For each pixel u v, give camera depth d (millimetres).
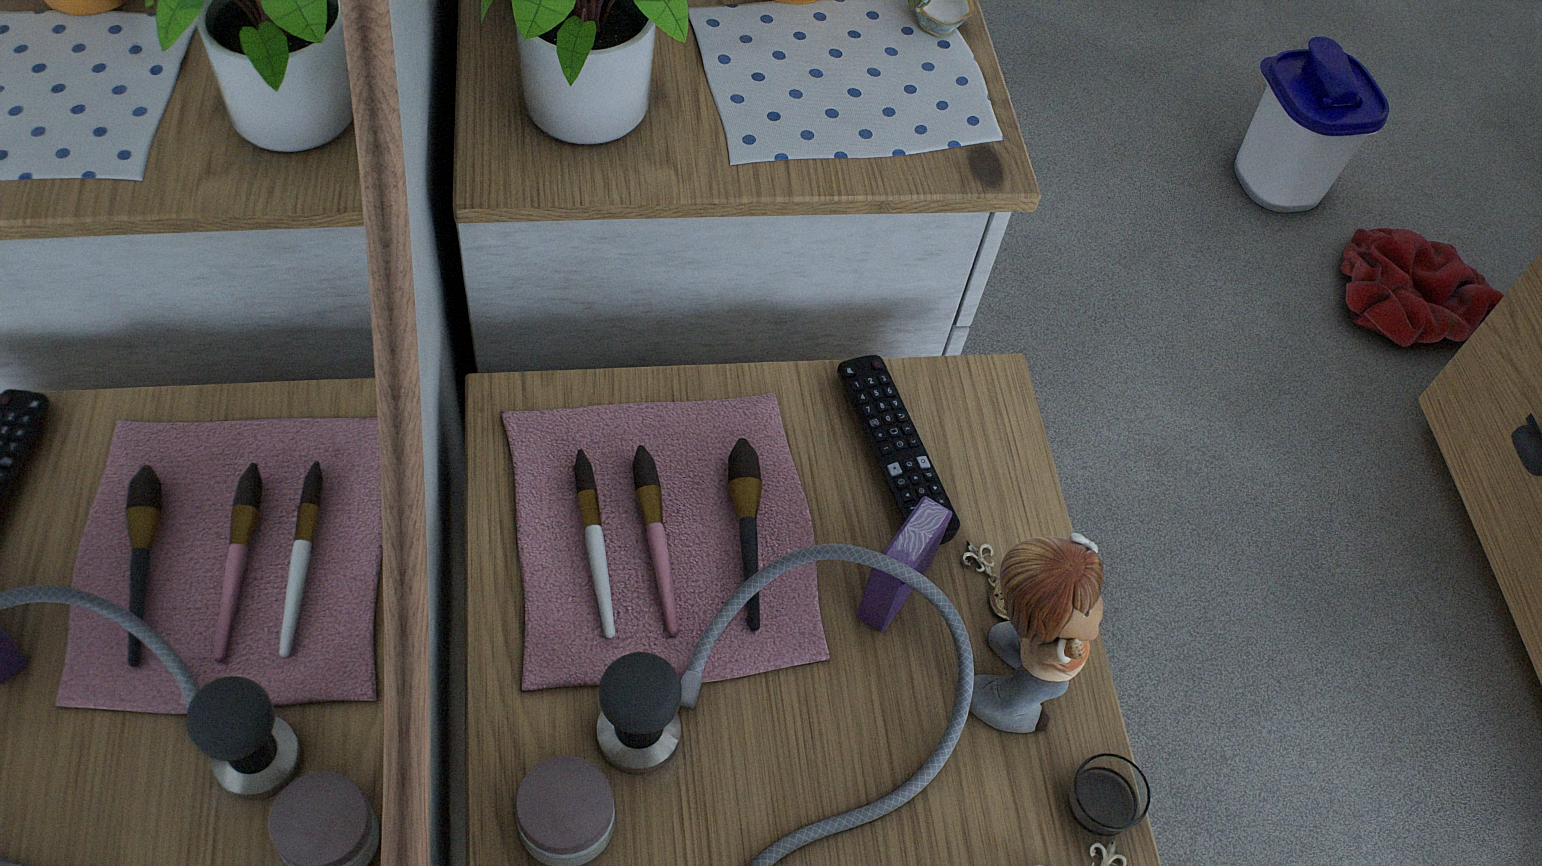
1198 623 1885
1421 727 1827
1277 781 1761
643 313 1169
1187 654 1855
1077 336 2157
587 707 930
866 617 981
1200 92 2533
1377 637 1901
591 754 911
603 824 836
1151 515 1979
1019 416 1108
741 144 1081
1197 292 2240
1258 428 2091
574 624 959
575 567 985
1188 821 1718
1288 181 2298
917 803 915
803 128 1100
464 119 1067
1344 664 1871
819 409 1091
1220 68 2581
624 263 1110
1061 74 2516
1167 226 2319
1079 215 2311
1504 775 1797
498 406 1061
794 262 1136
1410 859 1716
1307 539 1984
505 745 908
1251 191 2369
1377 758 1794
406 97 921
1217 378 2139
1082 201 2331
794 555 940
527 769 900
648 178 1051
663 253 1105
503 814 881
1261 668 1854
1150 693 1816
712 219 1078
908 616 995
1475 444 1952
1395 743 1809
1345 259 2287
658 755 901
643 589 981
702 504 1026
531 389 1073
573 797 844
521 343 1184
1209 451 2056
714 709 939
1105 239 2285
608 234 1077
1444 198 2445
